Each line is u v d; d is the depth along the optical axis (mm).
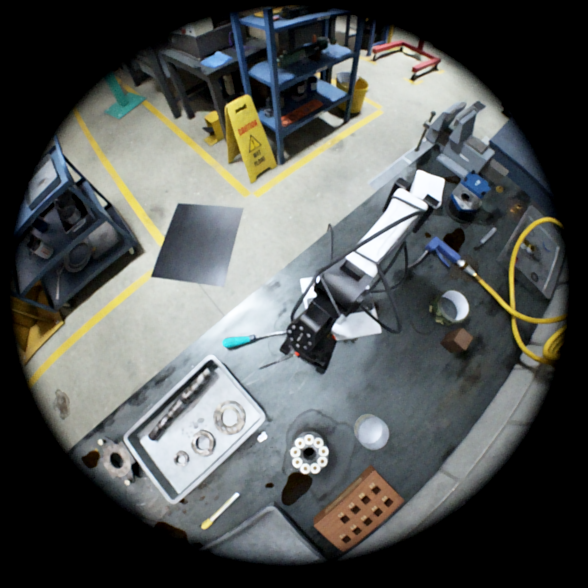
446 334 715
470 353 696
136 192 2136
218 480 612
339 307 436
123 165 2279
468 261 799
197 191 2093
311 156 2172
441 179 844
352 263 416
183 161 2235
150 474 577
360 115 2358
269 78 1568
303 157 2173
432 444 618
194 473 617
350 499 549
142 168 2242
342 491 591
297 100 2006
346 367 703
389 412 655
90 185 1583
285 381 698
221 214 1992
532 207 812
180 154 2272
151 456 632
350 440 636
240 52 1471
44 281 1711
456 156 911
